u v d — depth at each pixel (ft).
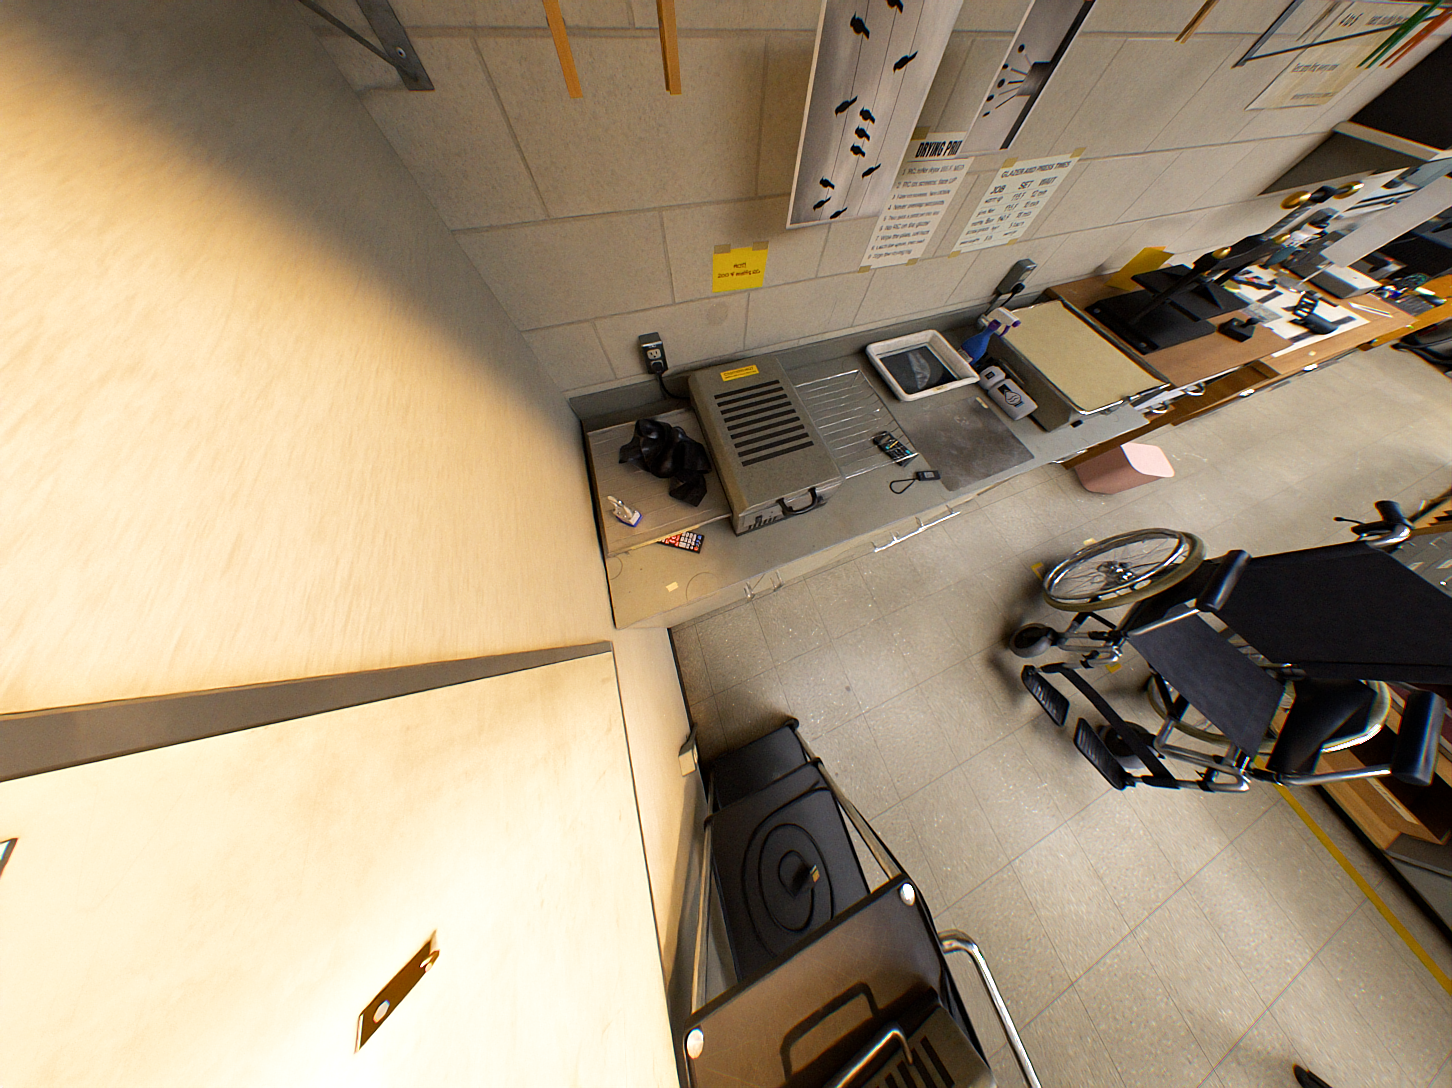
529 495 1.715
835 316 3.338
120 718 0.394
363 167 1.196
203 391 0.588
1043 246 3.563
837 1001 1.408
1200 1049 3.359
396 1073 0.538
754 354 3.392
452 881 0.714
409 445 1.019
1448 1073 3.372
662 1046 1.324
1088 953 3.629
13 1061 0.295
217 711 0.468
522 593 1.384
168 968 0.377
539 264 2.006
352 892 0.551
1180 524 6.322
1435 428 8.016
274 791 0.498
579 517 2.390
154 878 0.385
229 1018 0.406
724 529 2.765
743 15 1.461
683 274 2.386
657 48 1.454
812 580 5.423
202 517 0.540
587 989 1.012
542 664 1.296
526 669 1.195
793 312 3.086
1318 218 5.223
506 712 1.024
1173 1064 3.305
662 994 1.446
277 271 0.780
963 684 4.818
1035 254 3.632
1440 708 2.964
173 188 0.632
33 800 0.334
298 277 0.827
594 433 2.745
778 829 2.791
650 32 1.410
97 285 0.504
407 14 1.184
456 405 1.322
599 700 1.705
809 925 2.542
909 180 2.382
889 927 1.518
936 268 3.265
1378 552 3.013
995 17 1.776
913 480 3.103
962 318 4.099
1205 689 3.676
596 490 2.873
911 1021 1.341
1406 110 3.299
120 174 0.566
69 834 0.346
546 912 0.944
